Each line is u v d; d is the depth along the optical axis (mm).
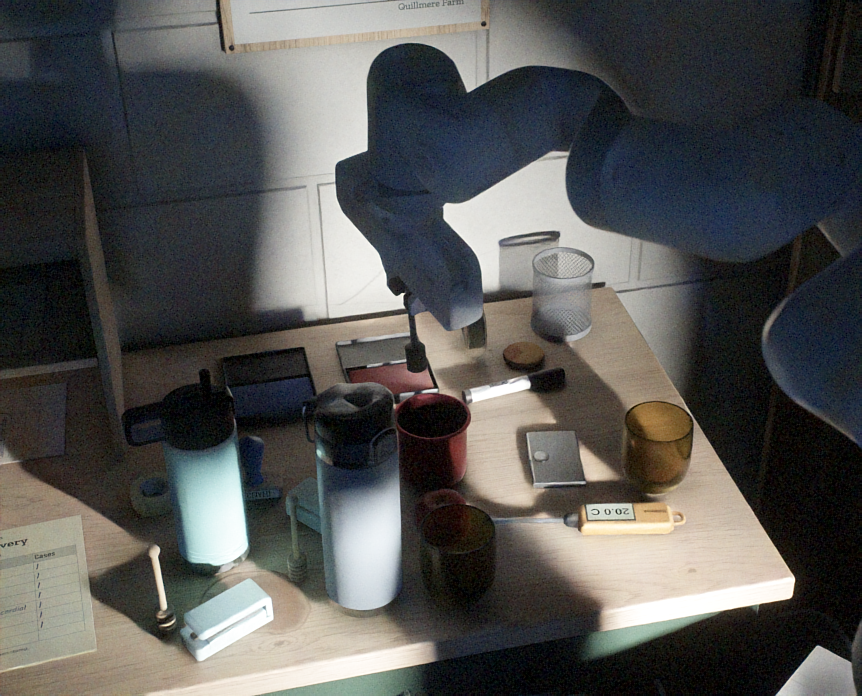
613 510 1513
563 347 1813
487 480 1590
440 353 1805
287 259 1822
